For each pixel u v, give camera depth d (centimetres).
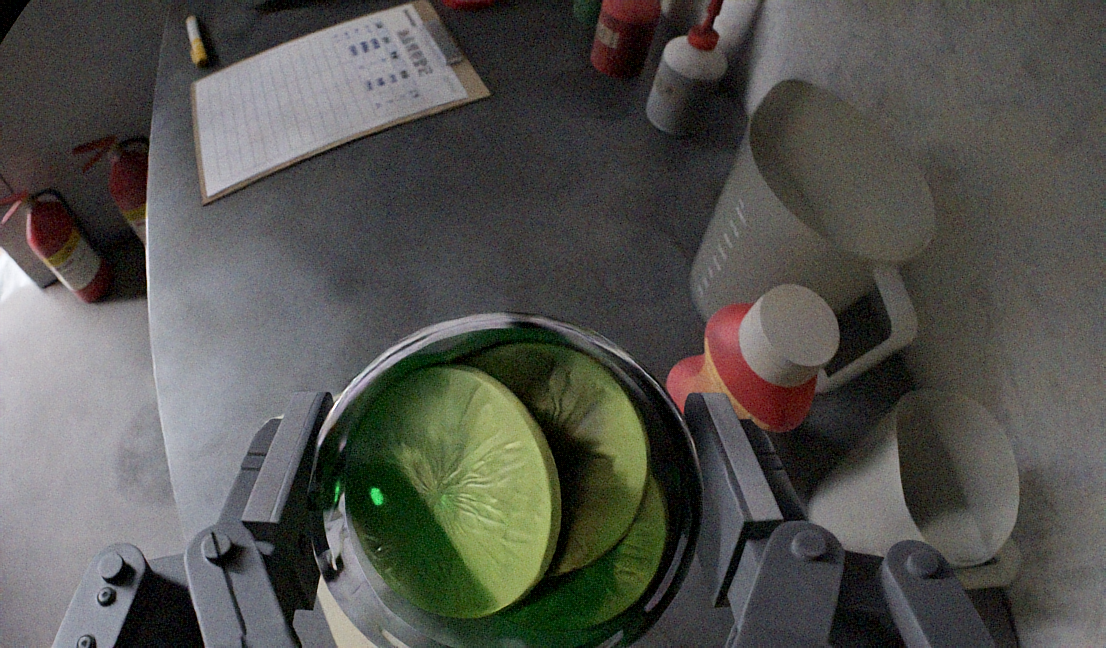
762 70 58.8
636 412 10.9
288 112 54.8
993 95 34.4
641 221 55.9
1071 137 29.4
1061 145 30.6
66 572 103.5
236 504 9.0
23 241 105.7
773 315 33.1
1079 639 39.7
